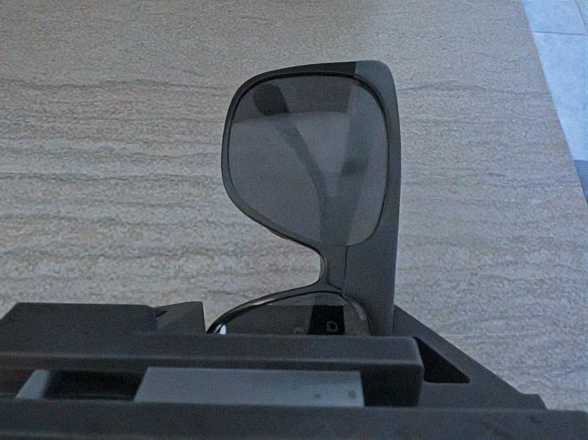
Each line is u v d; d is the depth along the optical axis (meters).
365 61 0.147
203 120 0.239
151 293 0.200
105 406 0.071
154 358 0.081
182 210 0.217
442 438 0.066
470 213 0.230
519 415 0.070
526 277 0.218
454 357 0.116
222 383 0.079
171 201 0.219
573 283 0.219
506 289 0.215
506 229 0.228
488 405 0.102
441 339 0.123
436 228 0.225
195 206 0.219
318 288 0.121
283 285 0.206
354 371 0.081
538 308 0.212
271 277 0.207
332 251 0.123
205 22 0.267
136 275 0.203
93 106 0.237
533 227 0.229
